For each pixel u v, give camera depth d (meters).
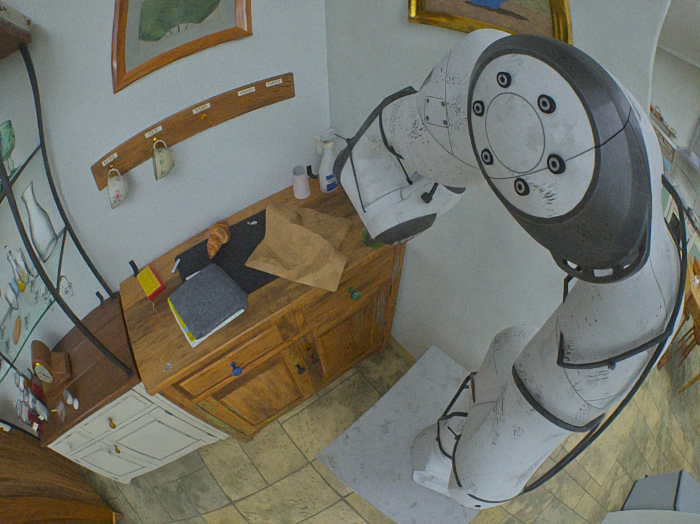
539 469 1.006
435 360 0.710
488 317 0.867
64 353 0.576
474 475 0.233
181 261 0.843
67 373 0.540
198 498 0.962
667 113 0.952
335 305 0.917
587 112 0.060
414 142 0.260
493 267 0.760
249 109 0.779
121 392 0.587
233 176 0.913
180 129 0.673
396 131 0.288
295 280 0.791
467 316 0.952
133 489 0.856
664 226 0.082
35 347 0.414
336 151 1.088
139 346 0.653
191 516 0.865
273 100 0.808
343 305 0.962
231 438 1.220
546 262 0.603
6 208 0.222
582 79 0.055
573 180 0.077
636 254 0.083
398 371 1.462
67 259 0.592
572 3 0.145
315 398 1.377
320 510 1.001
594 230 0.081
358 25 0.638
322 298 0.848
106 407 0.580
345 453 0.570
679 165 1.209
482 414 0.285
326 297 0.858
